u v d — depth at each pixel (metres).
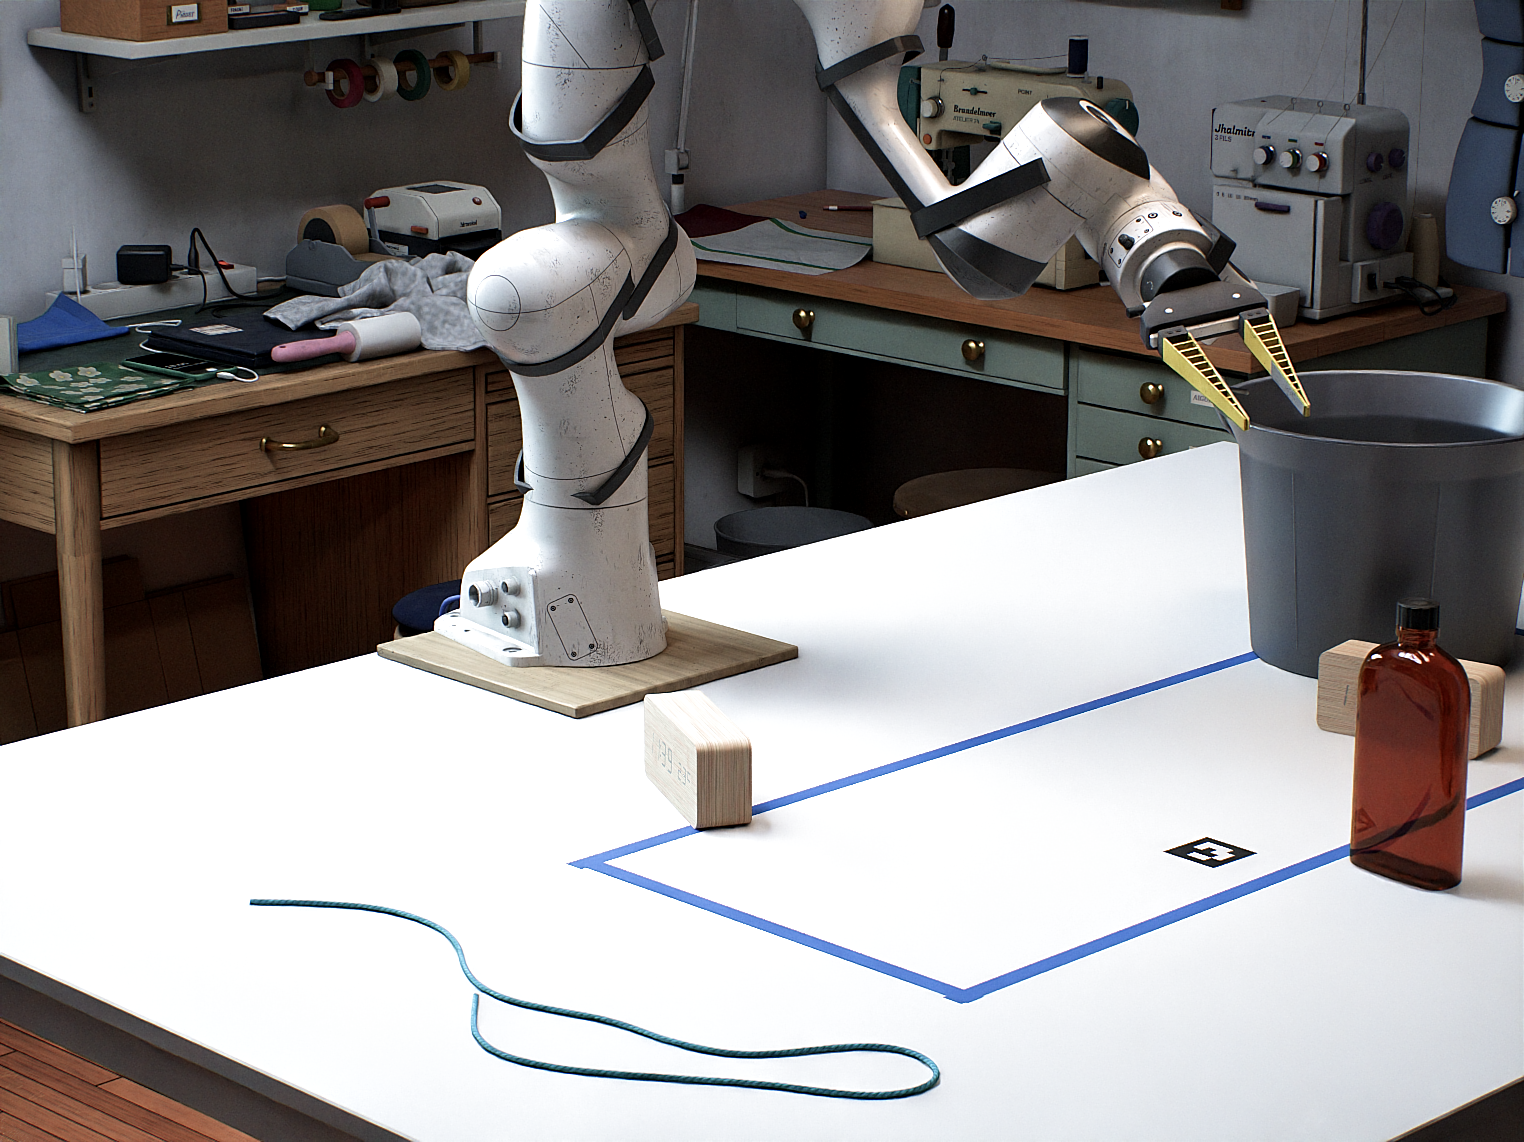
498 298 3.197
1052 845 2.896
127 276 5.109
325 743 3.143
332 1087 2.432
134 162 5.183
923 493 5.330
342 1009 2.563
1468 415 3.466
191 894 2.785
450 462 5.022
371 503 5.154
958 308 5.226
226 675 5.311
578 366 3.246
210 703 3.253
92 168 5.134
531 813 2.968
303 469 4.769
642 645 3.344
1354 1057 2.484
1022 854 2.876
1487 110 4.834
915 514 5.284
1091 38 5.766
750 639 3.410
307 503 5.253
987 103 5.367
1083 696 3.279
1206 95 5.634
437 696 3.275
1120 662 3.381
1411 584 3.272
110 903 2.765
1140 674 3.344
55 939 2.692
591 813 2.968
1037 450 5.996
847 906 2.763
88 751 3.120
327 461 4.795
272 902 2.761
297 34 5.043
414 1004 2.573
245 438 4.691
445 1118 2.384
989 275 3.085
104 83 5.123
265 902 2.762
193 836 2.912
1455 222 4.897
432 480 5.055
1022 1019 2.549
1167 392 5.039
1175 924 2.728
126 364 4.780
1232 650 3.419
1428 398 3.489
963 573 3.679
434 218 5.280
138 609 5.215
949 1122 2.379
